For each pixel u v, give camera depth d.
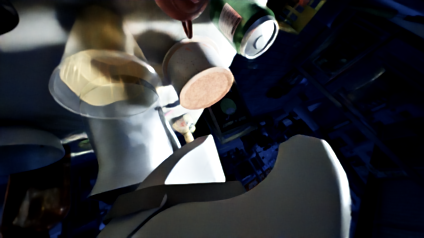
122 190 0.177
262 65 1.860
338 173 0.050
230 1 0.182
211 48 0.242
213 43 0.255
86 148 0.361
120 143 0.201
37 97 0.219
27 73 0.188
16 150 0.264
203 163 0.105
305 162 0.059
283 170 0.056
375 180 2.573
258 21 0.163
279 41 1.586
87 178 1.877
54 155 0.286
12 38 0.155
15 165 0.260
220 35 0.282
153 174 0.077
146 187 0.065
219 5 0.195
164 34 0.229
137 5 0.182
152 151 0.218
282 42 1.630
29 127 0.242
